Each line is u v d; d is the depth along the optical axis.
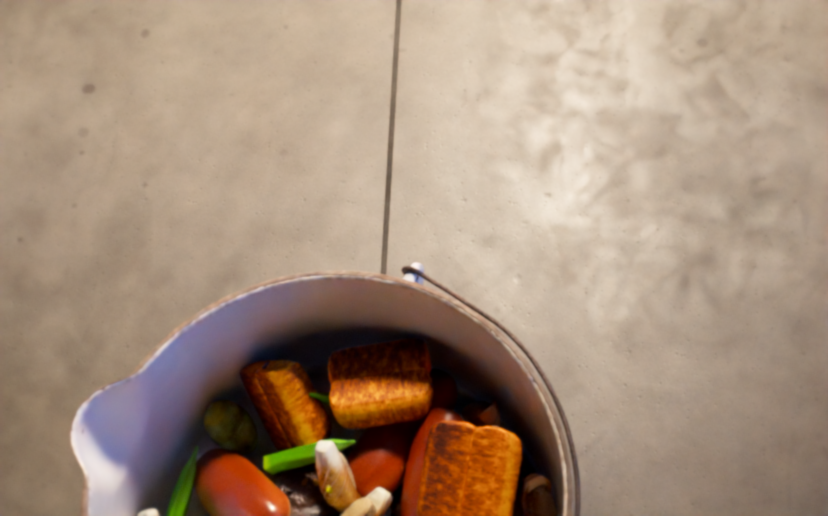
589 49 1.850
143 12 1.912
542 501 1.556
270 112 1.846
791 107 1.802
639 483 1.644
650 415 1.671
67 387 1.729
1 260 1.794
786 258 1.731
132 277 1.775
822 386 1.671
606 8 1.870
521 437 1.643
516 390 1.564
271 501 1.552
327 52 1.873
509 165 1.798
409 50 1.866
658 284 1.729
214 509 1.588
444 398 1.632
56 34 1.908
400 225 1.778
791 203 1.756
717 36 1.845
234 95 1.858
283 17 1.896
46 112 1.866
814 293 1.713
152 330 1.748
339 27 1.885
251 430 1.655
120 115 1.858
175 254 1.783
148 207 1.808
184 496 1.629
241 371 1.641
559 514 1.552
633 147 1.796
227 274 1.769
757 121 1.798
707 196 1.766
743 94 1.813
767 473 1.639
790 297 1.713
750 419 1.662
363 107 1.840
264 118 1.844
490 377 1.605
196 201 1.807
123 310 1.760
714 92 1.817
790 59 1.826
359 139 1.824
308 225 1.786
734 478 1.639
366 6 1.894
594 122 1.812
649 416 1.671
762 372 1.682
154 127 1.849
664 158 1.788
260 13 1.900
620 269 1.739
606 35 1.856
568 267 1.744
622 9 1.868
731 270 1.729
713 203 1.762
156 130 1.847
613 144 1.799
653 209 1.764
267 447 1.681
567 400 1.684
